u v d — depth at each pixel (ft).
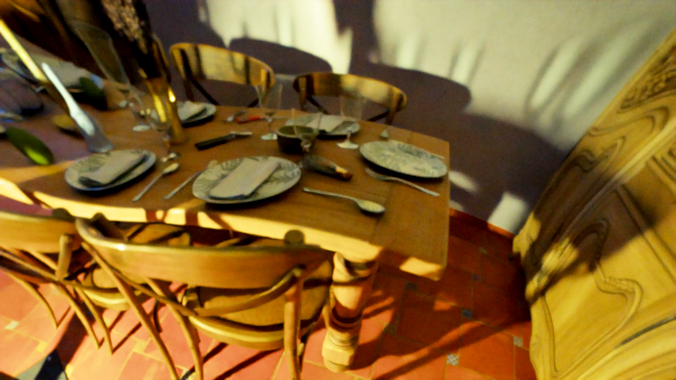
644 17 3.540
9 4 4.498
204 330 2.893
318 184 2.292
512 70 3.837
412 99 4.419
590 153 3.362
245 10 4.175
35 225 1.536
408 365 4.529
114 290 2.715
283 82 4.711
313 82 3.561
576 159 3.611
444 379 4.470
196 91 5.192
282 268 1.491
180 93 5.301
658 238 2.218
